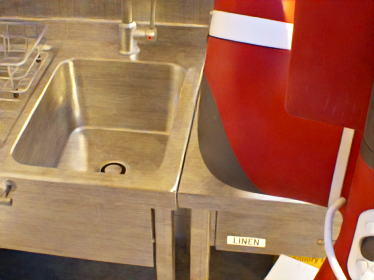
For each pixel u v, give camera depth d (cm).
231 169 74.4
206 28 156.6
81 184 119.8
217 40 73.5
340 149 69.0
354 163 68.5
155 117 163.5
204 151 76.6
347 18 58.1
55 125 153.2
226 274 178.4
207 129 75.1
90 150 160.0
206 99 75.2
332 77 62.4
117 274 193.5
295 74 64.0
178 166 123.4
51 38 163.9
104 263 197.0
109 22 159.0
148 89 159.1
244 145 72.3
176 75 155.1
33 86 147.4
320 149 69.6
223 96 73.2
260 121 71.7
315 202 73.9
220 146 73.9
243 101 72.2
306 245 126.2
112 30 160.3
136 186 118.8
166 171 122.5
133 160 157.0
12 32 164.2
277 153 71.2
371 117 59.7
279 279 100.7
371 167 61.5
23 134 133.3
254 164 72.7
